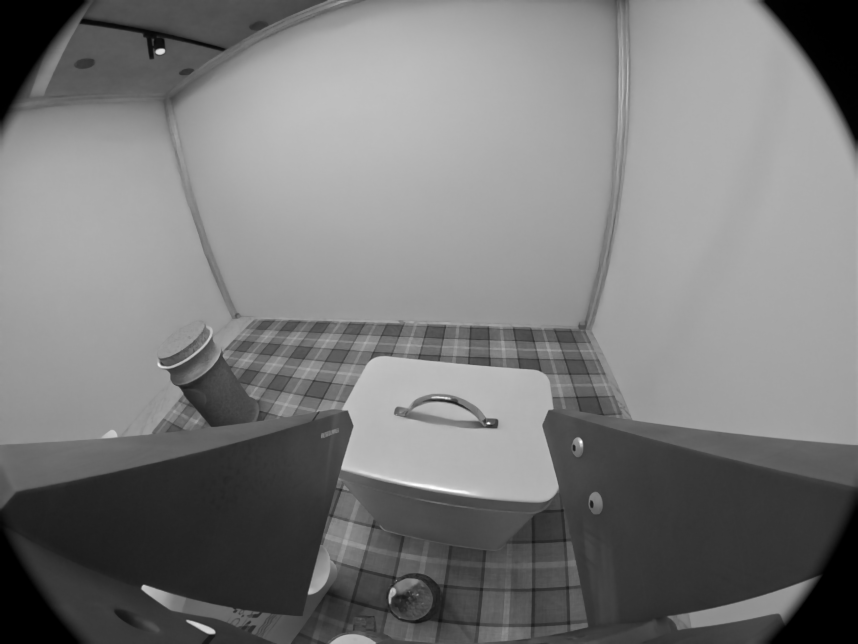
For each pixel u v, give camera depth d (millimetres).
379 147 548
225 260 810
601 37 298
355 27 369
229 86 453
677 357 327
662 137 297
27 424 195
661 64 228
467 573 278
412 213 637
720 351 231
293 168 598
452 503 187
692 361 289
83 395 351
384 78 445
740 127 142
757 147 129
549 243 617
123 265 470
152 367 582
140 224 504
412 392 262
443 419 232
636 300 466
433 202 612
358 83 456
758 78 90
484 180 560
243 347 776
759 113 109
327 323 853
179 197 624
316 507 63
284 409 559
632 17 233
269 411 554
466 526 232
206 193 660
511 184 553
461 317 791
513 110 451
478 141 508
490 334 740
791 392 118
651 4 175
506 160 522
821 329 89
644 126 337
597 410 485
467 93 446
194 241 724
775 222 132
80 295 350
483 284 718
